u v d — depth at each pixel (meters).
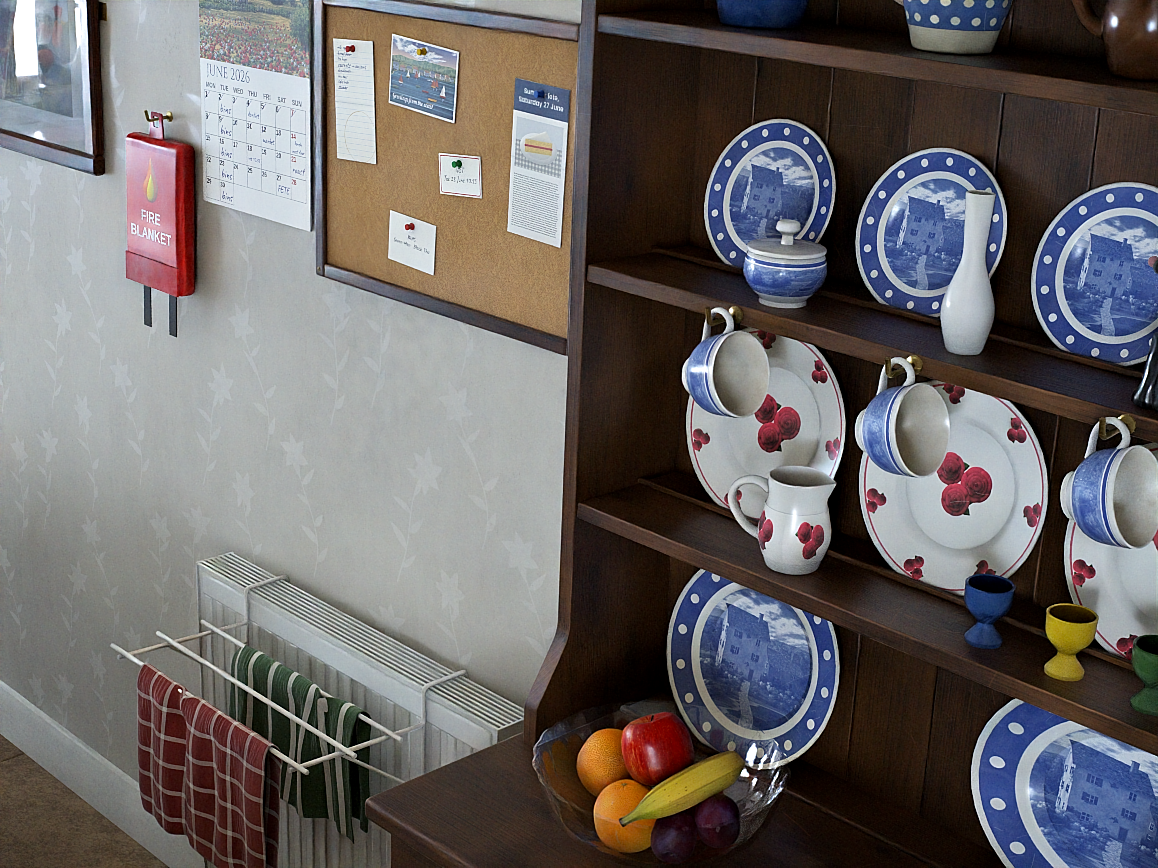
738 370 1.805
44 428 3.392
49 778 3.641
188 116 2.802
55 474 3.397
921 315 1.737
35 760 3.702
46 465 3.418
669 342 2.052
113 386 3.158
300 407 2.737
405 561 2.618
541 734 2.073
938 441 1.642
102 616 3.375
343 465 2.684
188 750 2.488
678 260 1.952
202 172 2.805
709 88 1.962
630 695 2.175
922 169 1.767
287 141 2.602
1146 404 1.487
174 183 2.796
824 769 2.044
